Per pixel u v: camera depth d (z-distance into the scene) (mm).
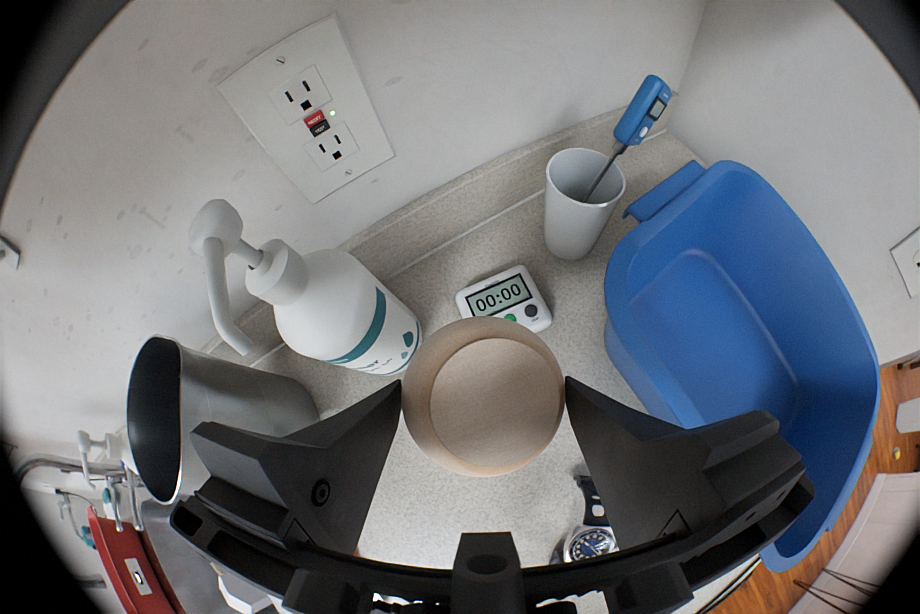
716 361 237
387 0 114
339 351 167
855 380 108
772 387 207
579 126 295
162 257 137
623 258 172
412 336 257
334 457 62
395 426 103
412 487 228
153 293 147
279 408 204
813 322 168
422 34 146
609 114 303
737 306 256
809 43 97
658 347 255
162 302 160
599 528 142
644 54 245
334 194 215
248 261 115
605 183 257
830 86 104
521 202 349
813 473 99
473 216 323
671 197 188
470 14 146
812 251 154
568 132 292
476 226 340
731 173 198
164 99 74
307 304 147
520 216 342
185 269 162
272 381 225
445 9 136
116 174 72
